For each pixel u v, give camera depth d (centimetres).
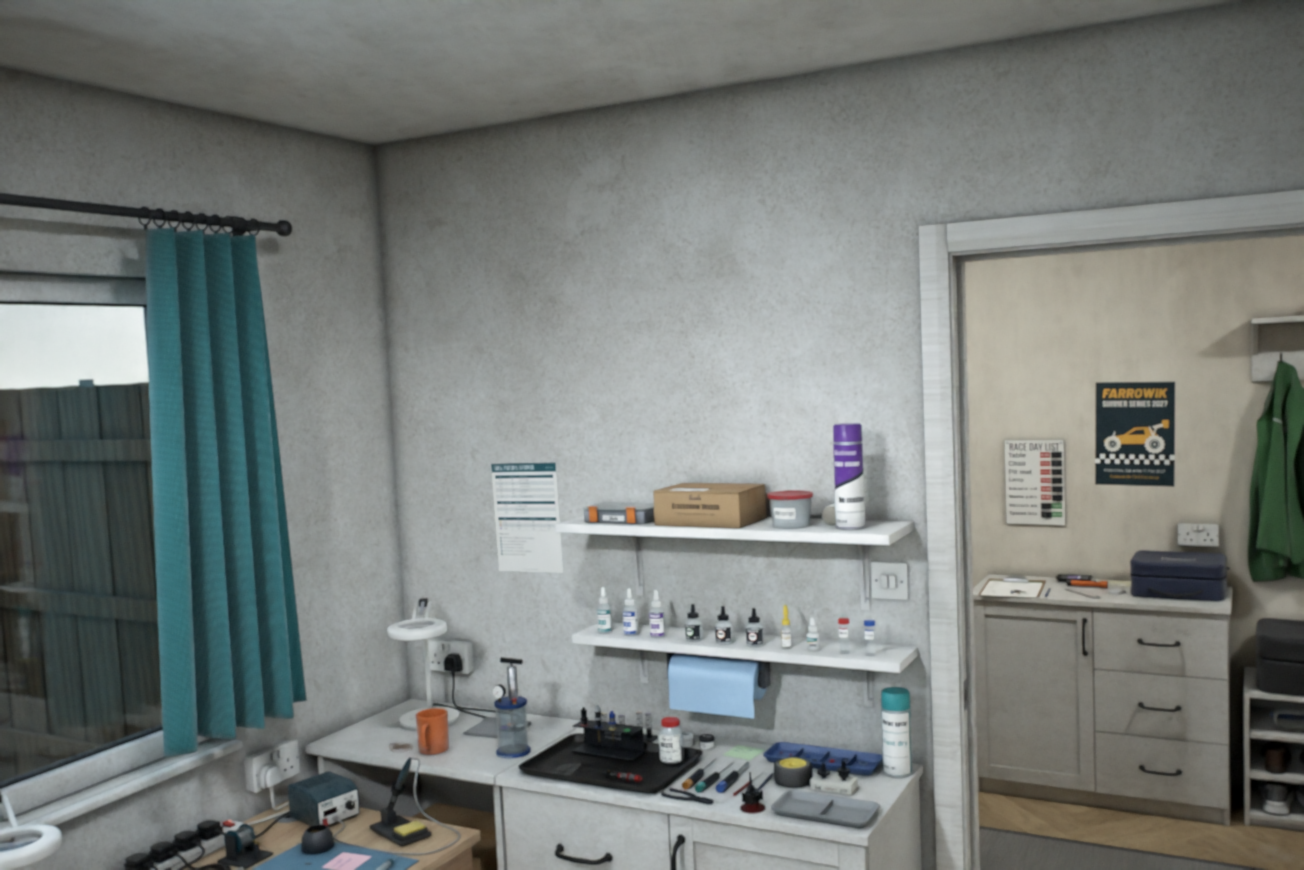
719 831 237.9
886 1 207.2
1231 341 436.3
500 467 307.8
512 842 263.8
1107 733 430.0
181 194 260.6
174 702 242.9
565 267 292.5
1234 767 448.0
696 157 272.7
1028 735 444.6
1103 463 461.8
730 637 268.0
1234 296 434.5
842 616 265.8
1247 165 218.9
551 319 296.0
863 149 253.6
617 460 290.5
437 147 308.0
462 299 308.7
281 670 265.1
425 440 319.1
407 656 329.3
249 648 258.3
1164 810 426.0
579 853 255.2
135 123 249.9
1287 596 435.2
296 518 291.5
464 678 320.2
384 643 320.8
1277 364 424.1
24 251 227.1
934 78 245.0
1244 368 435.1
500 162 299.0
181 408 240.7
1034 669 441.3
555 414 298.0
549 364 297.5
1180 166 224.3
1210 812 418.6
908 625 258.6
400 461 324.0
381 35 213.9
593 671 299.7
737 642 268.9
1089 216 231.7
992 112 240.0
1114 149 229.6
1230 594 428.0
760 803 239.2
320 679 298.7
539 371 299.2
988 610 446.7
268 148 283.7
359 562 311.9
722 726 283.3
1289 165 215.7
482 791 316.5
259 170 281.1
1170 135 224.7
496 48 226.3
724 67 249.5
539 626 306.5
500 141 298.4
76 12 192.6
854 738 267.2
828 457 263.9
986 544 486.8
